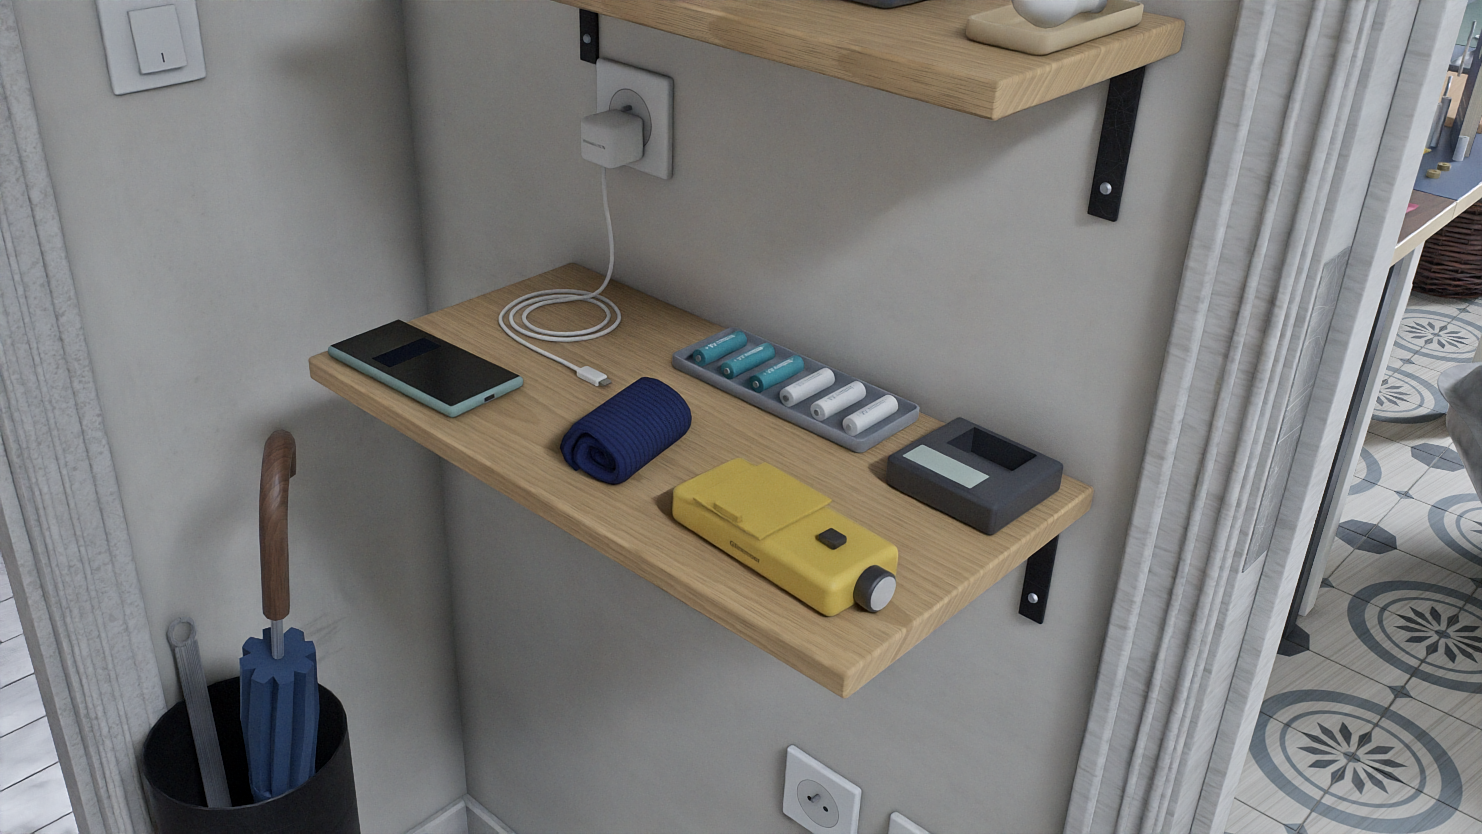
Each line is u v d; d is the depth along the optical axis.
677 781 1.443
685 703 1.382
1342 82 0.736
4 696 2.032
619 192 1.181
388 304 1.415
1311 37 0.738
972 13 0.785
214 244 1.242
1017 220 0.917
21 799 1.857
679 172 1.122
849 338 1.058
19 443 1.170
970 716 1.111
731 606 0.818
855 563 0.811
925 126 0.941
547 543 1.455
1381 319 1.981
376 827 1.691
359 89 1.298
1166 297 0.862
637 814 1.522
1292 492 0.901
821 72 0.733
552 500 0.910
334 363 1.067
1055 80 0.701
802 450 0.977
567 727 1.561
